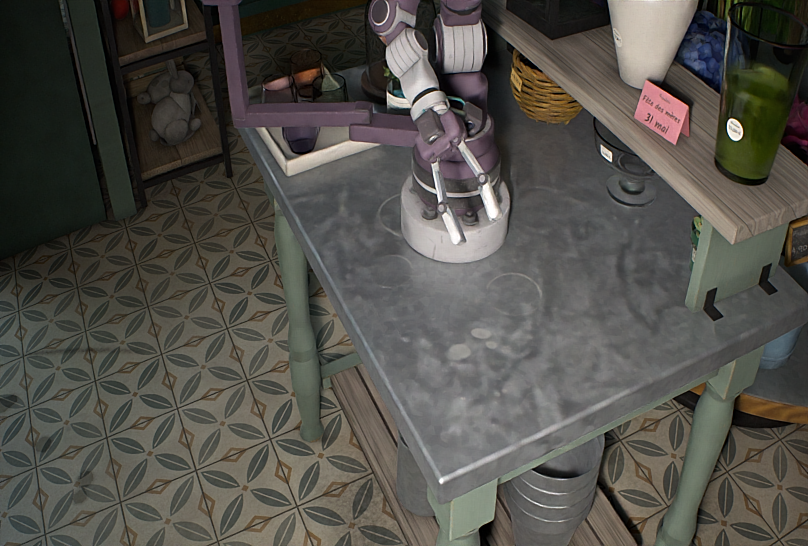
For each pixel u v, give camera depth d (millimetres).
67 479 1921
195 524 1829
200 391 2095
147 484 1906
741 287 1105
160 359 2177
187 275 2403
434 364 1034
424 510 1599
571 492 1346
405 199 1184
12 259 2509
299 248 1638
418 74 887
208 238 2517
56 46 2218
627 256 1165
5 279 2443
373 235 1211
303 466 1927
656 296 1107
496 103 1462
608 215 1231
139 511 1856
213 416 2038
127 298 2348
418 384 1013
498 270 1150
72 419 2047
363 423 1770
